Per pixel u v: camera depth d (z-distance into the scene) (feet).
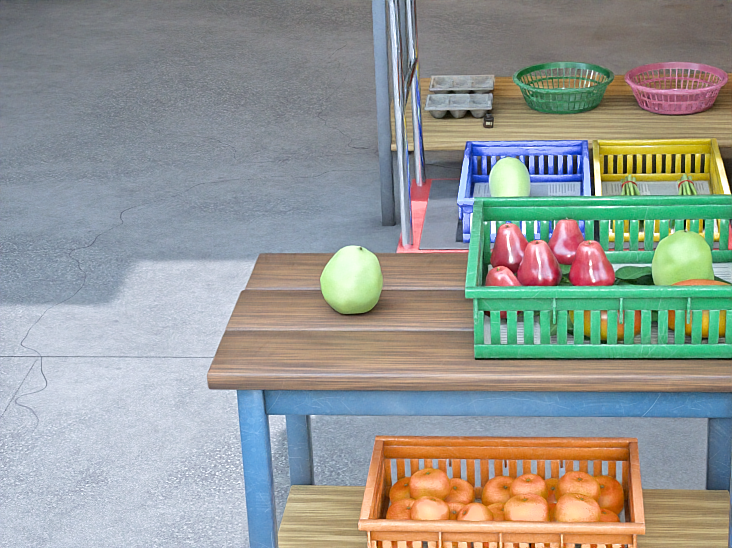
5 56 19.941
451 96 15.020
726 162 15.572
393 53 12.070
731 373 7.304
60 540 10.202
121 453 11.139
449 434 11.165
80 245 14.469
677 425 11.132
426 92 15.523
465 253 8.639
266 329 7.940
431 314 7.992
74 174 16.103
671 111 14.586
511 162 13.163
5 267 14.105
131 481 10.802
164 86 18.553
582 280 7.829
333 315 8.033
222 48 19.819
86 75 19.075
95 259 14.172
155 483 10.765
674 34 19.468
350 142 16.570
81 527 10.326
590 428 11.150
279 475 10.783
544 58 18.843
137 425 11.481
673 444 10.908
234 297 13.333
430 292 8.221
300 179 15.690
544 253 7.919
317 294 8.262
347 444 11.107
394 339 7.766
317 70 18.832
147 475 10.862
